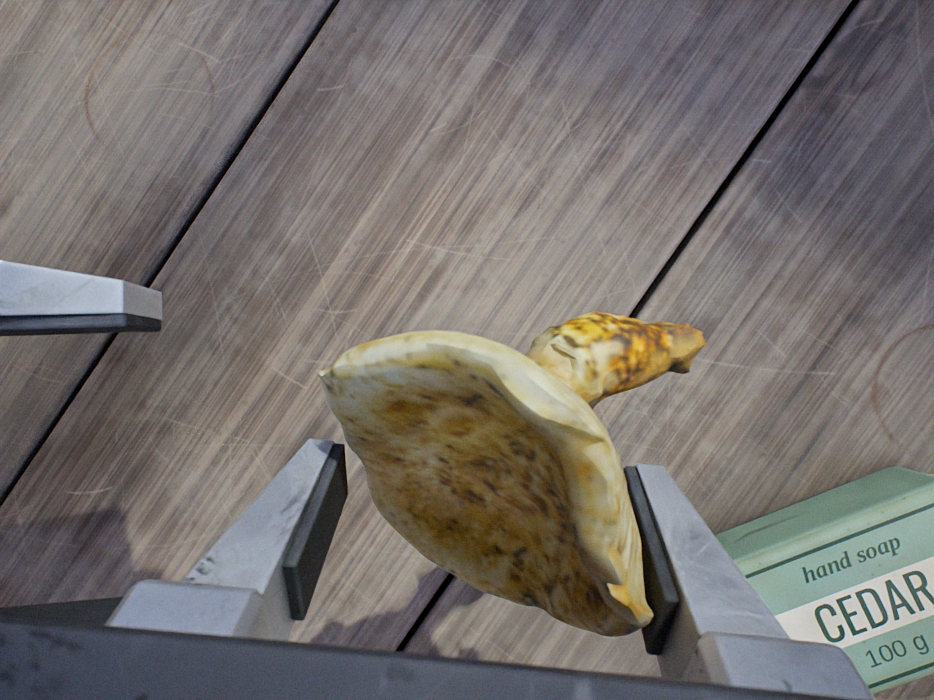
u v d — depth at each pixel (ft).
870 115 0.649
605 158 0.674
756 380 0.653
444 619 0.678
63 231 0.735
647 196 0.668
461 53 0.693
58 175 0.737
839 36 0.656
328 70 0.708
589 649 0.662
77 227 0.733
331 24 0.709
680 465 0.658
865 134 0.649
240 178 0.714
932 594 0.541
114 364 0.723
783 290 0.652
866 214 0.646
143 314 0.278
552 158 0.680
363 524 0.689
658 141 0.669
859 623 0.546
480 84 0.690
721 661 0.200
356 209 0.700
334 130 0.705
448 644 0.677
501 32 0.689
